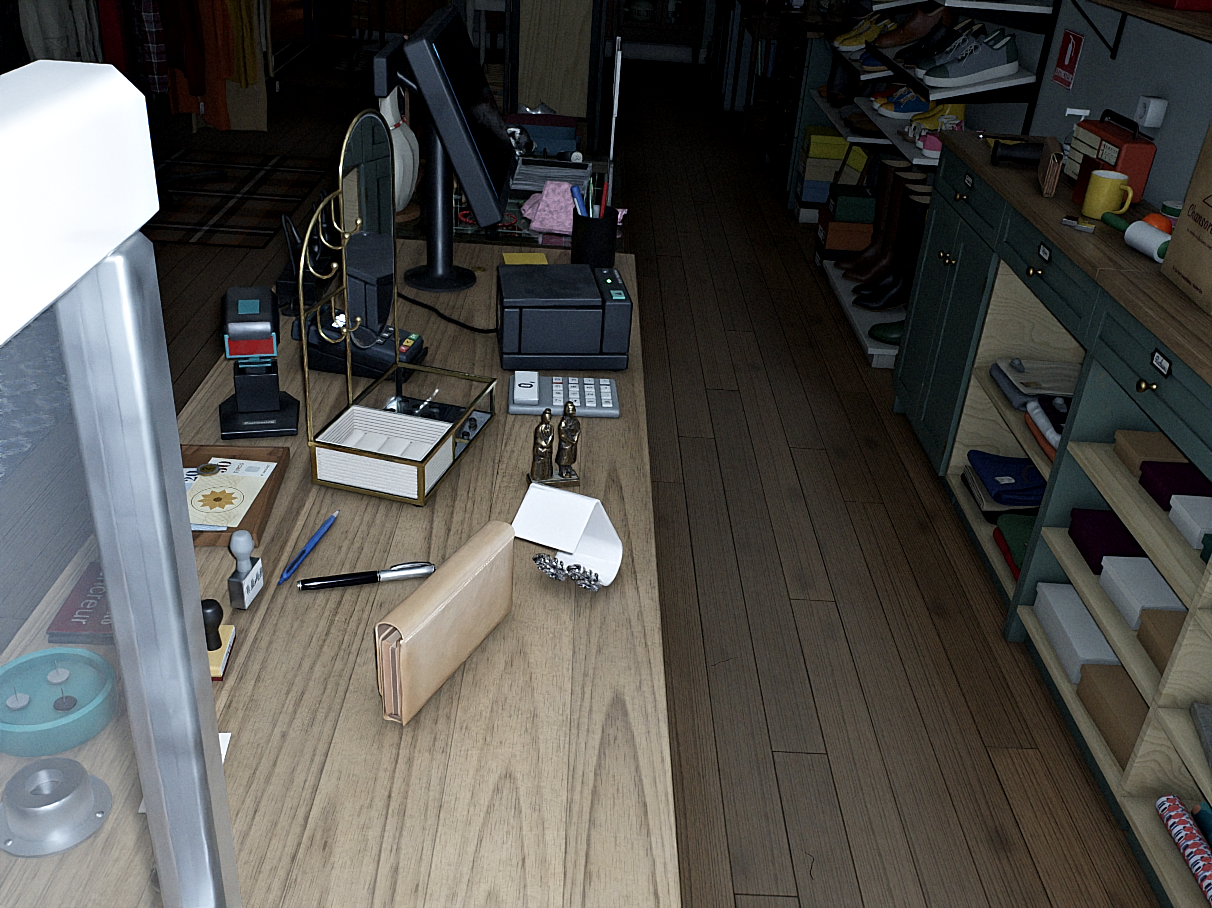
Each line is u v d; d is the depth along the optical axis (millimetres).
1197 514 2041
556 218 2182
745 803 2137
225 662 1004
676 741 2271
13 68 4477
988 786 2221
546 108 5263
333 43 8935
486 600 1035
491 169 1692
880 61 4130
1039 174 2760
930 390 3273
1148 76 2808
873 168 5437
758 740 2290
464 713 978
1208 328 1952
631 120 7241
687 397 3683
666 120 7309
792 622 2648
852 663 2530
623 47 9216
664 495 3122
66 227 335
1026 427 2668
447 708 982
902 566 2891
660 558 2846
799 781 2197
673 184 5957
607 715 988
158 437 437
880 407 3717
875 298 4264
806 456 3380
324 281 1799
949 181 3213
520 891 818
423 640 939
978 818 2144
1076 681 2347
